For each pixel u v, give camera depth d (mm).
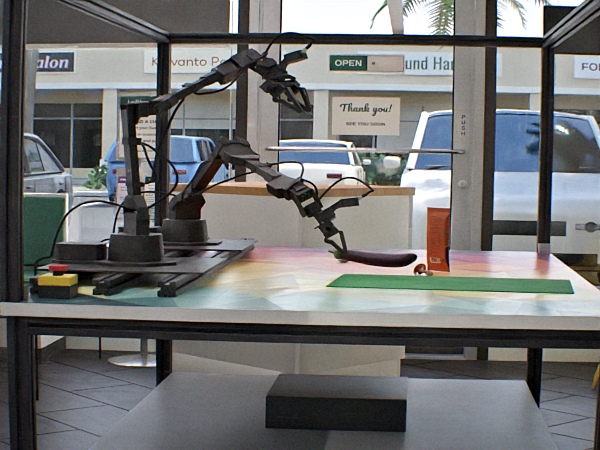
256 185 5075
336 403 3355
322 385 3531
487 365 5624
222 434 3292
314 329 2532
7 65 2525
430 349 5817
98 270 2879
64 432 4158
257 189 4872
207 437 3254
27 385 2593
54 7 5764
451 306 2617
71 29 5767
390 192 5064
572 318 2477
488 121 5660
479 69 5647
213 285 2961
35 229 5766
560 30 3480
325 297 2752
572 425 4362
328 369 4888
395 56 5721
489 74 5640
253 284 2996
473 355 5767
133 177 3020
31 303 2567
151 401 3710
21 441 2617
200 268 2951
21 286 2590
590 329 2476
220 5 5698
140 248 2997
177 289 2738
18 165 2543
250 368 4954
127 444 3153
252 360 4944
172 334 2557
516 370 5495
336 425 3360
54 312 2563
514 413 3593
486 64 5637
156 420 3448
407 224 5155
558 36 3591
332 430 3360
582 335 2488
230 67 3113
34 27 5781
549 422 4414
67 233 5812
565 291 2899
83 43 5763
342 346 4935
